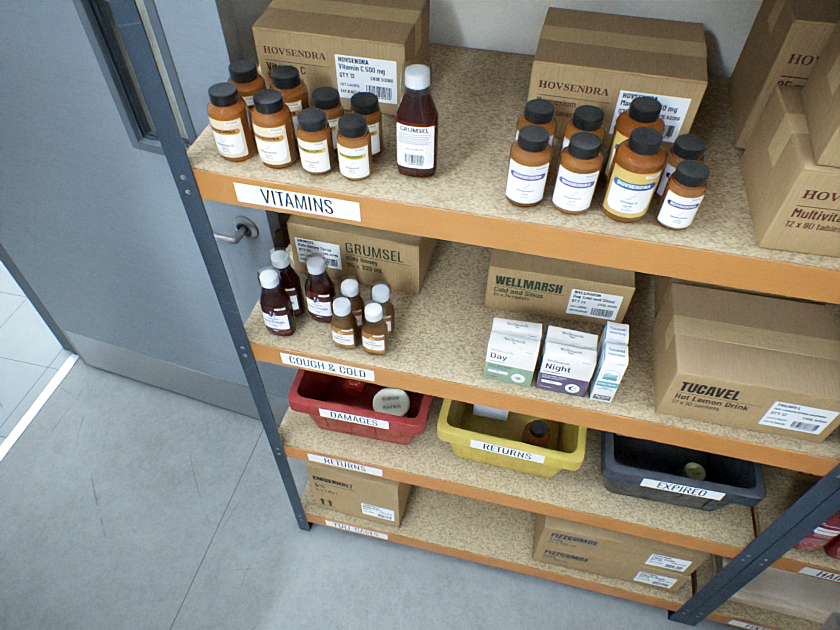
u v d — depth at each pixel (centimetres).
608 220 88.3
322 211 95.2
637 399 119.7
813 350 110.8
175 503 208.5
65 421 228.6
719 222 88.2
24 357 247.2
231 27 113.9
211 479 214.2
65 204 168.1
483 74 114.6
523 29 117.6
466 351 126.8
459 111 106.4
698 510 150.3
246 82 94.0
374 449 159.9
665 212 85.2
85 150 148.8
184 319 192.2
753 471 138.0
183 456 219.7
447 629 184.2
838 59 75.5
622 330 114.2
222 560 196.5
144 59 82.0
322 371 129.4
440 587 191.8
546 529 165.8
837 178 75.1
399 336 129.2
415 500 196.2
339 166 96.0
